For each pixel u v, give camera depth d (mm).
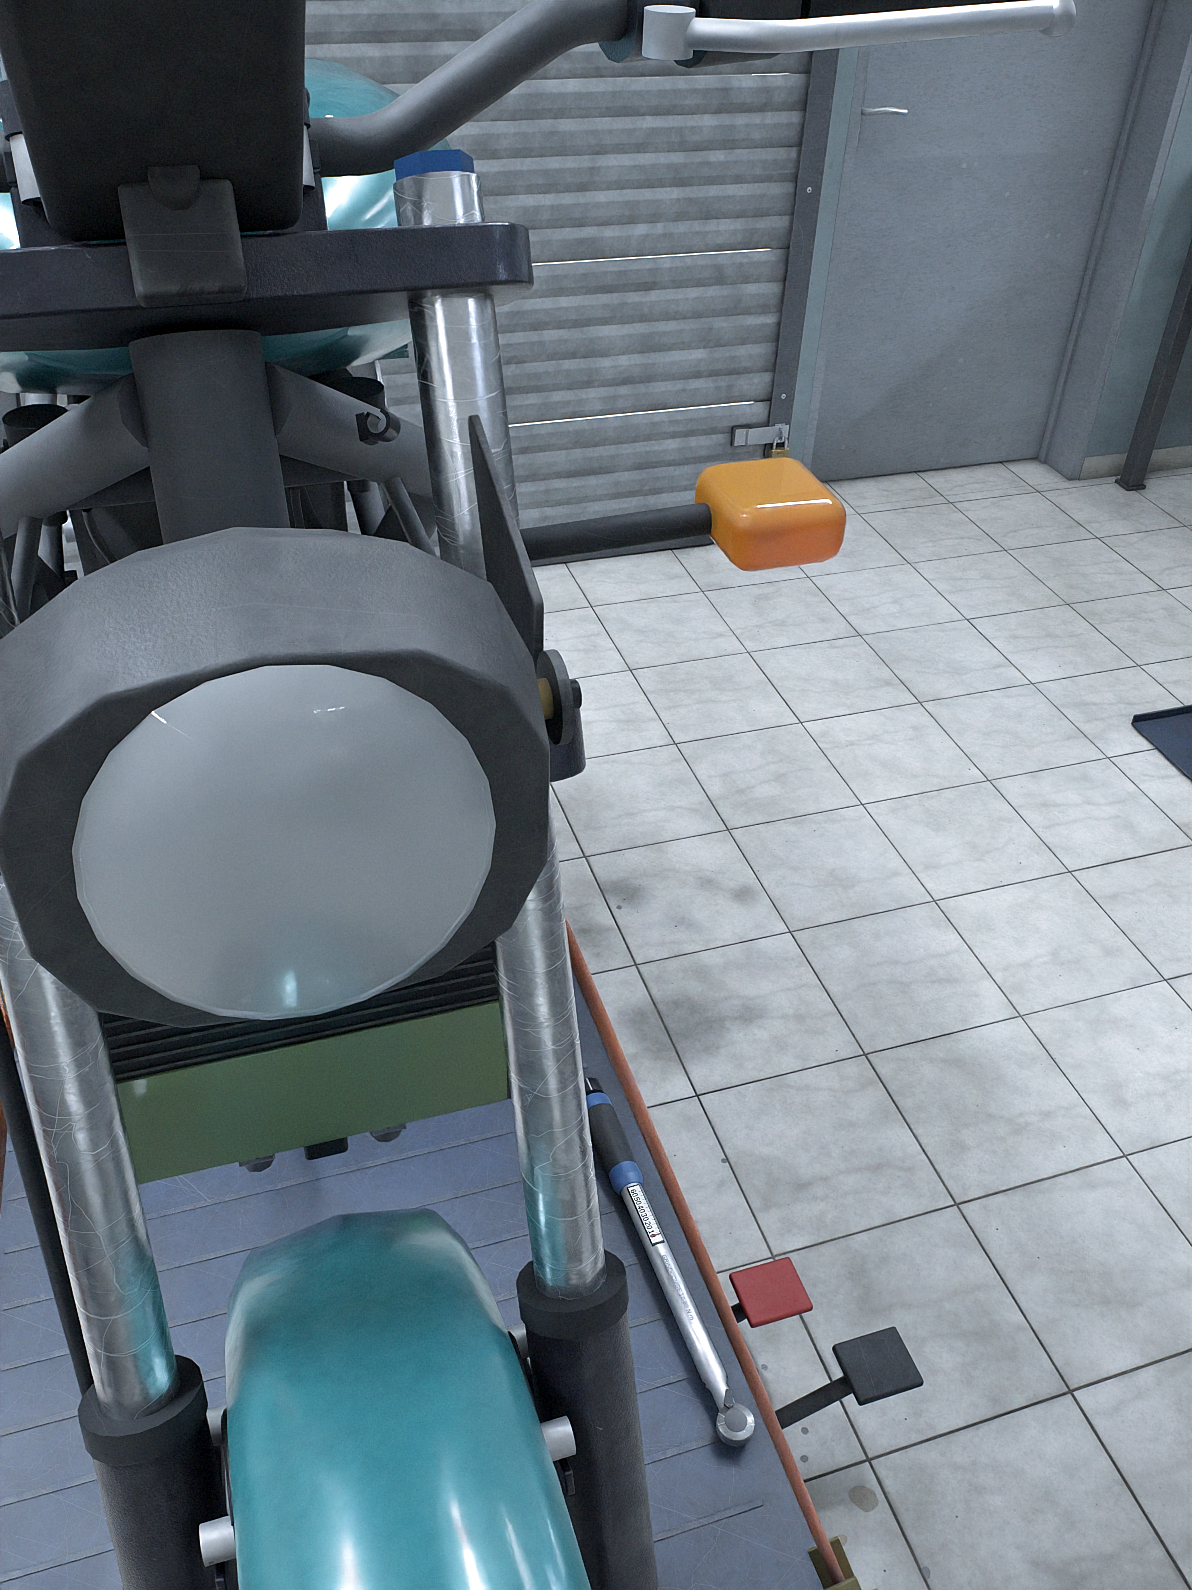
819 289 3297
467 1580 456
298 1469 495
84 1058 496
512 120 2768
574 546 463
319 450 550
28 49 351
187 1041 621
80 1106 497
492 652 365
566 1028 552
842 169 3126
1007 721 2925
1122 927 2413
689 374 3244
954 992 2271
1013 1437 1664
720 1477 1083
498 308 2993
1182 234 3526
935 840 2592
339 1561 462
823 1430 1665
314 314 490
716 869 2504
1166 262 3565
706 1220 1901
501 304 518
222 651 331
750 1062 2135
